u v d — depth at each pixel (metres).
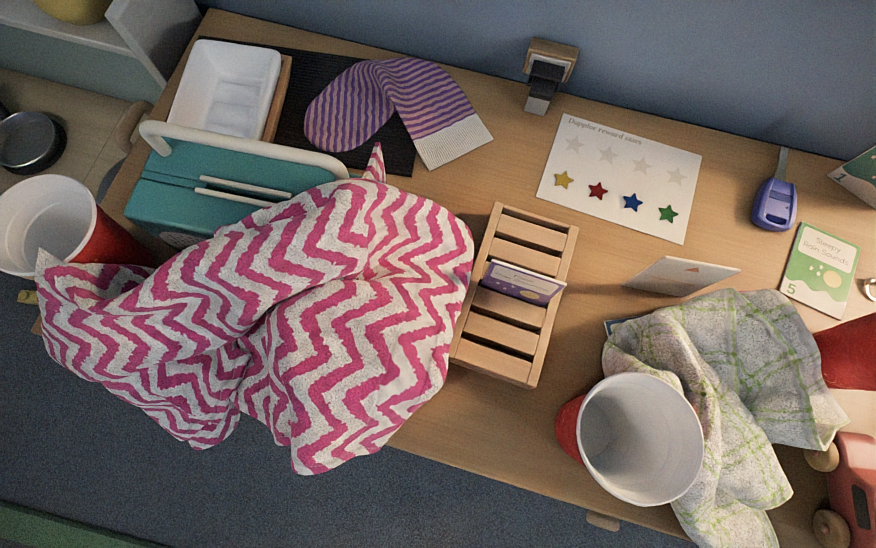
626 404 0.357
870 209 0.458
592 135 0.481
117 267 0.345
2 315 1.214
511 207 0.425
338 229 0.290
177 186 0.348
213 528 1.067
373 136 0.477
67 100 0.801
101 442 1.122
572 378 0.408
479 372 0.410
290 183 0.348
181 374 0.401
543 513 1.078
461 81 0.503
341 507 1.081
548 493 0.381
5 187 0.750
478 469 0.386
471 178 0.467
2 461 1.108
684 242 0.447
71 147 0.773
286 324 0.307
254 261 0.291
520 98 0.496
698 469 0.285
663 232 0.449
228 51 0.453
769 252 0.444
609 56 0.459
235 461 1.110
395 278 0.337
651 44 0.433
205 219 0.339
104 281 0.331
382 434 0.324
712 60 0.430
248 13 0.549
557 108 0.493
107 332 0.349
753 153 0.477
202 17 0.551
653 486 0.297
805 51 0.397
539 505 1.083
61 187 0.355
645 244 0.447
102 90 0.791
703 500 0.331
